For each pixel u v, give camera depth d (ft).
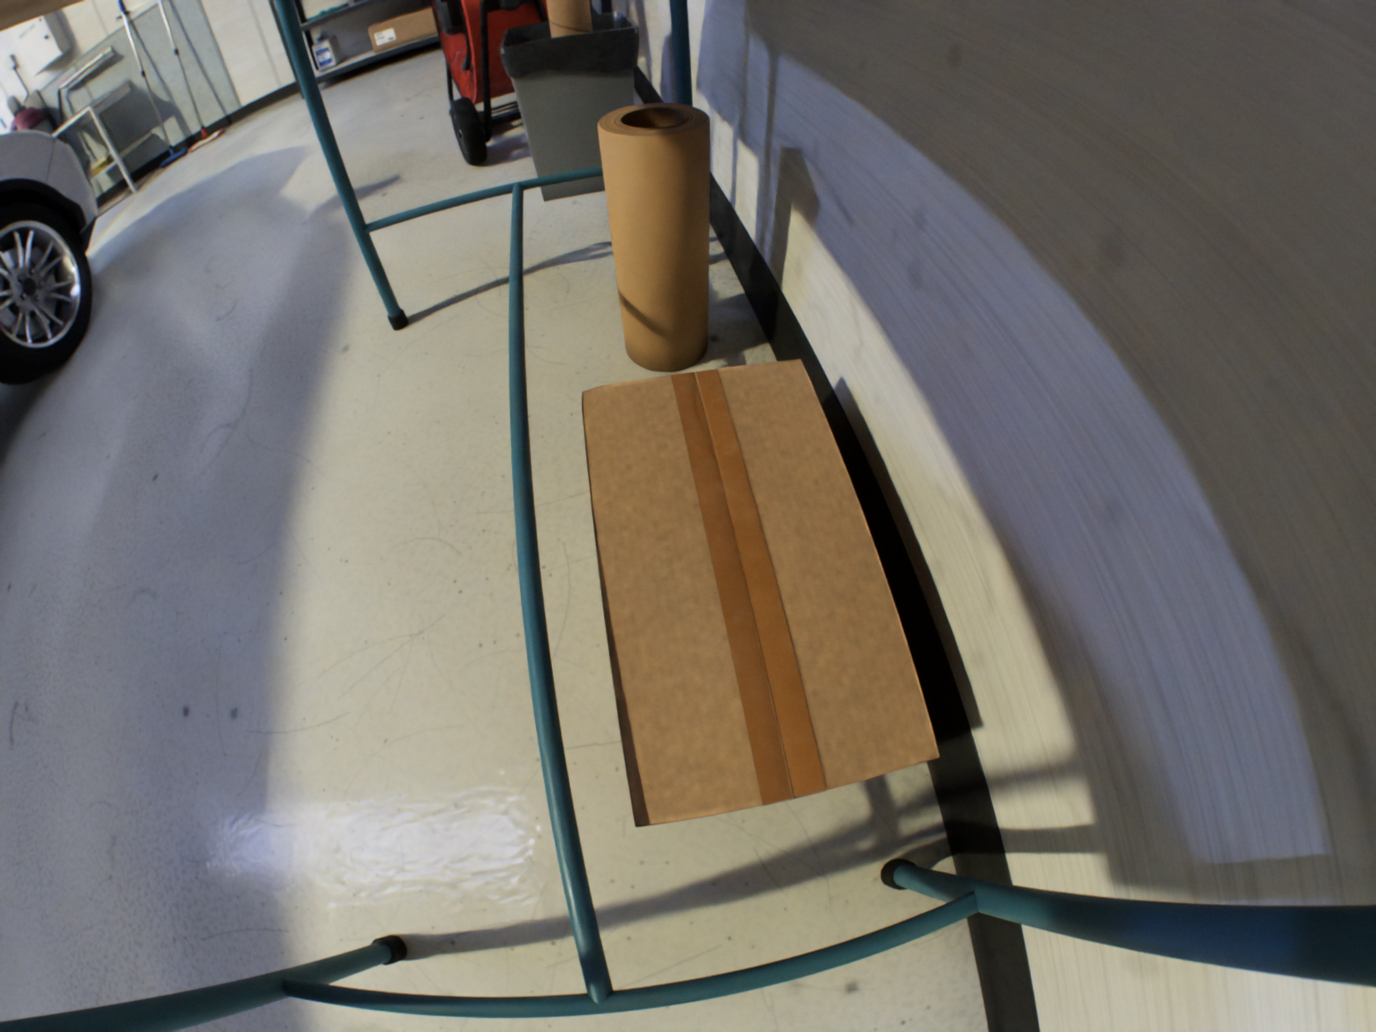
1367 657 0.310
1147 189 0.568
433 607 2.144
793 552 1.543
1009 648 1.286
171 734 1.792
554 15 2.584
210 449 2.661
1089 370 0.852
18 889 1.116
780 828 1.702
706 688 1.362
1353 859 0.260
